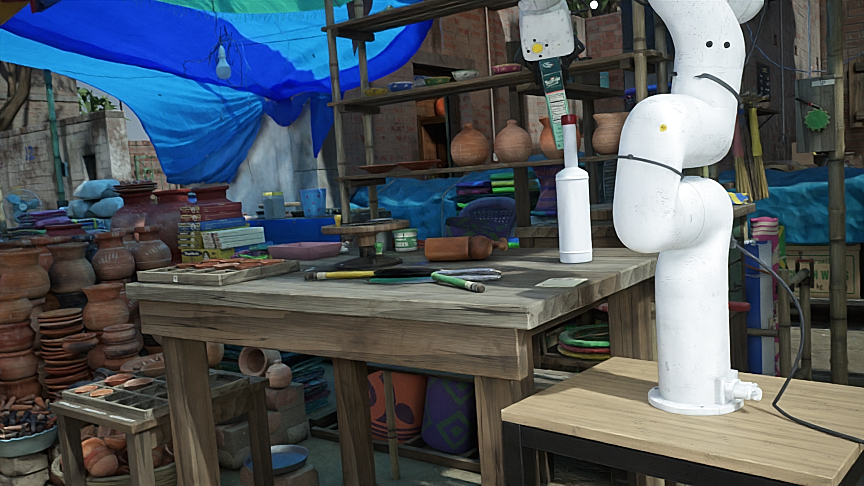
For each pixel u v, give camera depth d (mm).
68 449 1891
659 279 991
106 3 4320
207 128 6452
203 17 4527
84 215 5606
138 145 12277
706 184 958
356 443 2053
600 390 1094
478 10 8019
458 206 3588
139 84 6151
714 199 947
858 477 836
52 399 3000
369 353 1216
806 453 813
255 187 6510
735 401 972
